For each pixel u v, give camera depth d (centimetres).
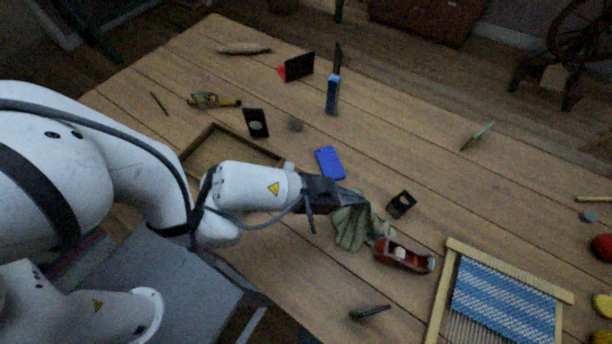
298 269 62.4
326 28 242.5
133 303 49.9
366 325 56.1
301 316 57.3
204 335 54.3
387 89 93.9
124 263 62.3
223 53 107.2
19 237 15.3
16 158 14.1
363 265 62.6
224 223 38.6
